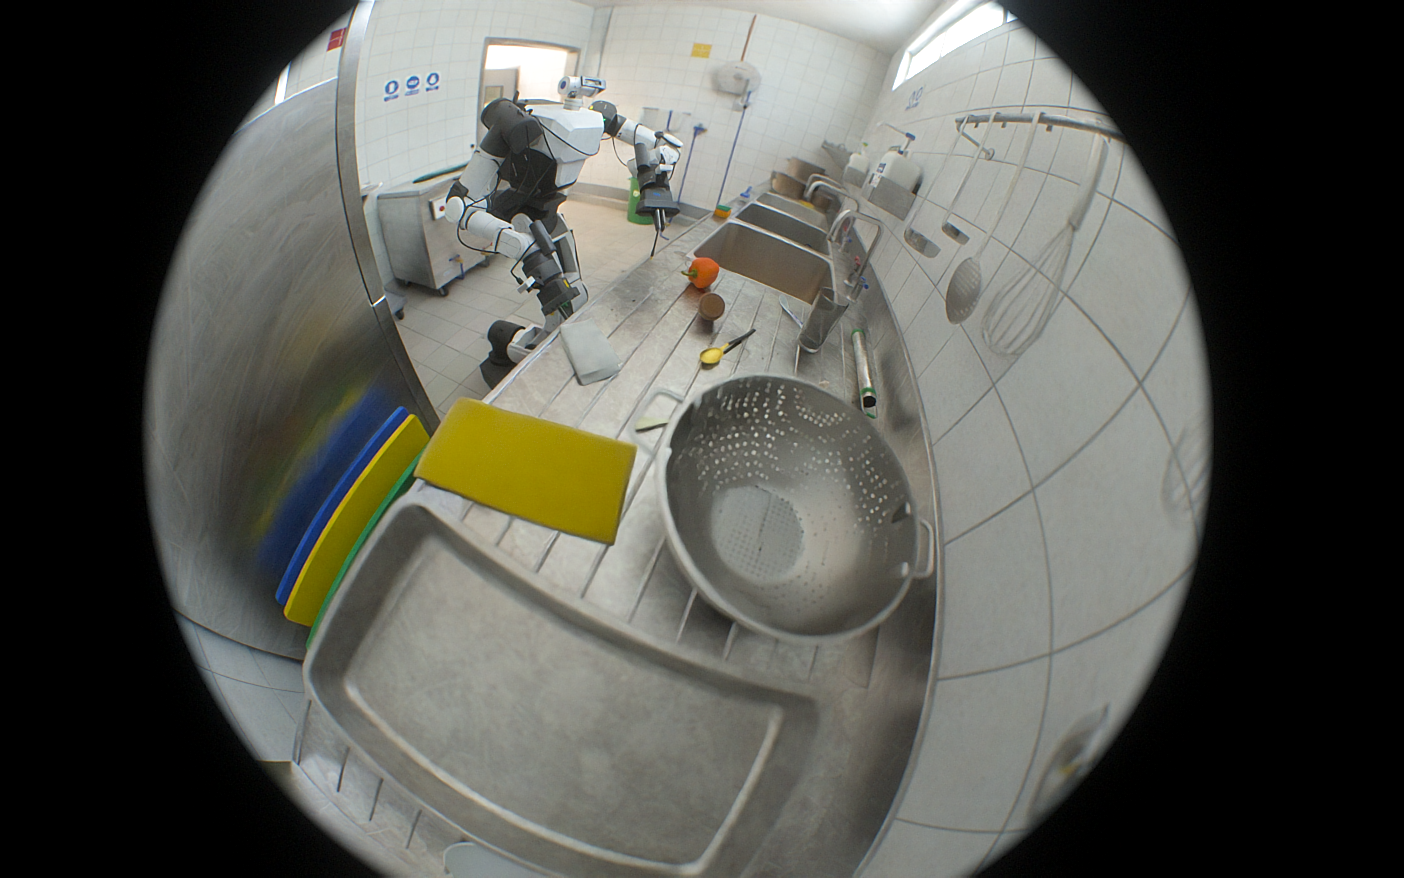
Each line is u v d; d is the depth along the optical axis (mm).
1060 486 188
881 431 652
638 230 3231
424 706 201
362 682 182
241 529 176
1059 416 210
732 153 2623
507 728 219
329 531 351
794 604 359
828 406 440
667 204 762
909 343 682
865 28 846
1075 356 186
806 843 164
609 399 554
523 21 1024
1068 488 175
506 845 94
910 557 305
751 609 343
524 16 969
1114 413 117
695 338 700
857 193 1761
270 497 259
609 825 165
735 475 479
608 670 288
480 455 433
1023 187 243
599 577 383
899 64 958
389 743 142
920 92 672
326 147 137
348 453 463
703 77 2071
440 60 836
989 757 92
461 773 163
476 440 443
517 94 496
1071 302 186
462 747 186
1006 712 117
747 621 238
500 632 284
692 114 2463
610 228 3159
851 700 320
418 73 789
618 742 239
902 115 950
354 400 448
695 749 245
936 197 619
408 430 525
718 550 435
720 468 468
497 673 256
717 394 409
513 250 677
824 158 2406
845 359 789
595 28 1643
